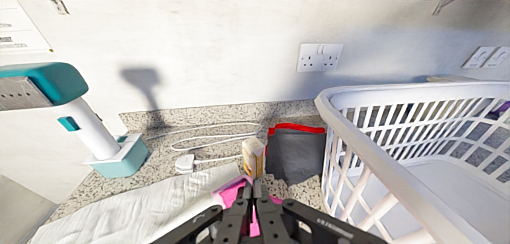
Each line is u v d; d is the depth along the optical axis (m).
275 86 0.480
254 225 0.177
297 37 0.397
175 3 0.316
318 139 0.402
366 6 0.369
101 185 0.311
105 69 0.374
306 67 0.442
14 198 0.570
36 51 0.324
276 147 0.391
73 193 0.293
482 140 0.302
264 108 0.508
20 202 0.587
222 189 0.131
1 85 0.154
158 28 0.339
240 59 0.413
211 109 0.481
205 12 0.335
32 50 0.321
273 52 0.413
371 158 0.115
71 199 0.282
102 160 0.290
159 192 0.294
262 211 0.088
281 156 0.367
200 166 0.360
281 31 0.382
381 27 0.407
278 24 0.371
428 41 0.452
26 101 0.169
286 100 0.514
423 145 0.323
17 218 0.572
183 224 0.081
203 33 0.361
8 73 0.157
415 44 0.452
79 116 0.239
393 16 0.392
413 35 0.433
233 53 0.400
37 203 0.643
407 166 0.346
